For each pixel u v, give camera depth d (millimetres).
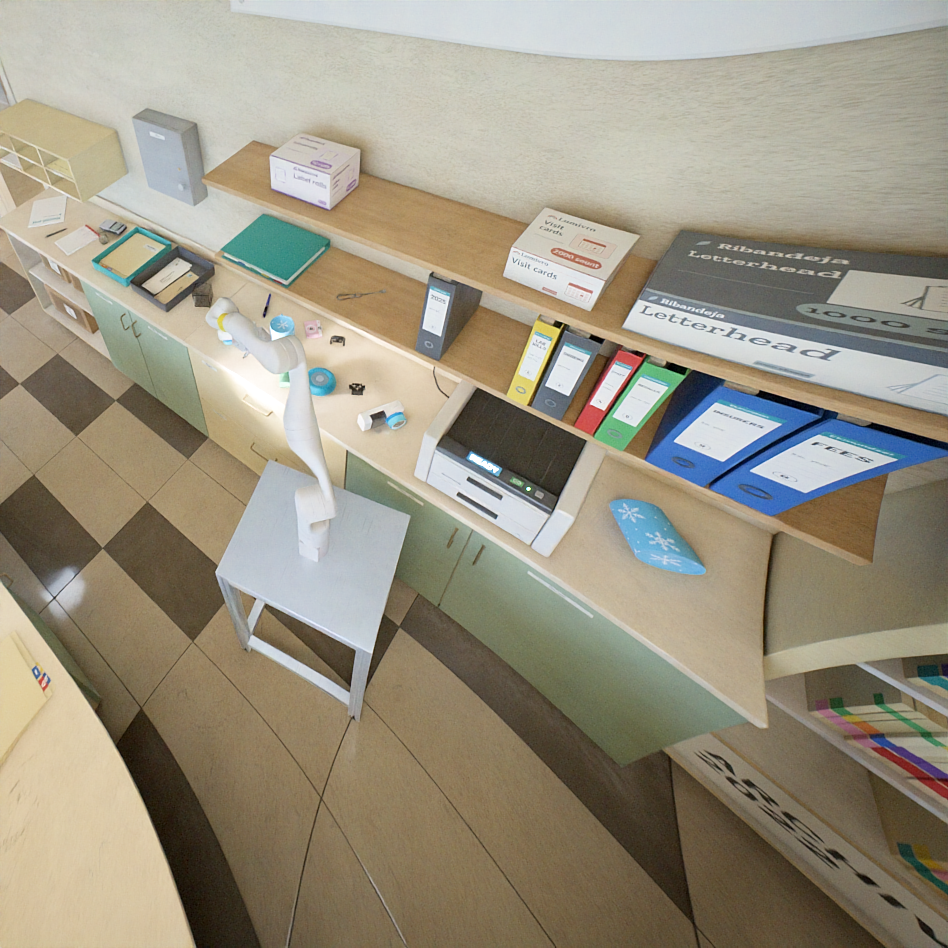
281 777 2010
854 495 1308
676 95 1147
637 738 1777
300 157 1683
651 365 1187
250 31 1784
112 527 2761
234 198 2351
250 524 1781
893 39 1034
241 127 2071
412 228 1560
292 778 2006
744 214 1203
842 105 1079
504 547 1622
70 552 2699
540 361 1374
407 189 1694
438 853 1910
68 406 3354
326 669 2188
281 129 1937
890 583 1304
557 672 1859
